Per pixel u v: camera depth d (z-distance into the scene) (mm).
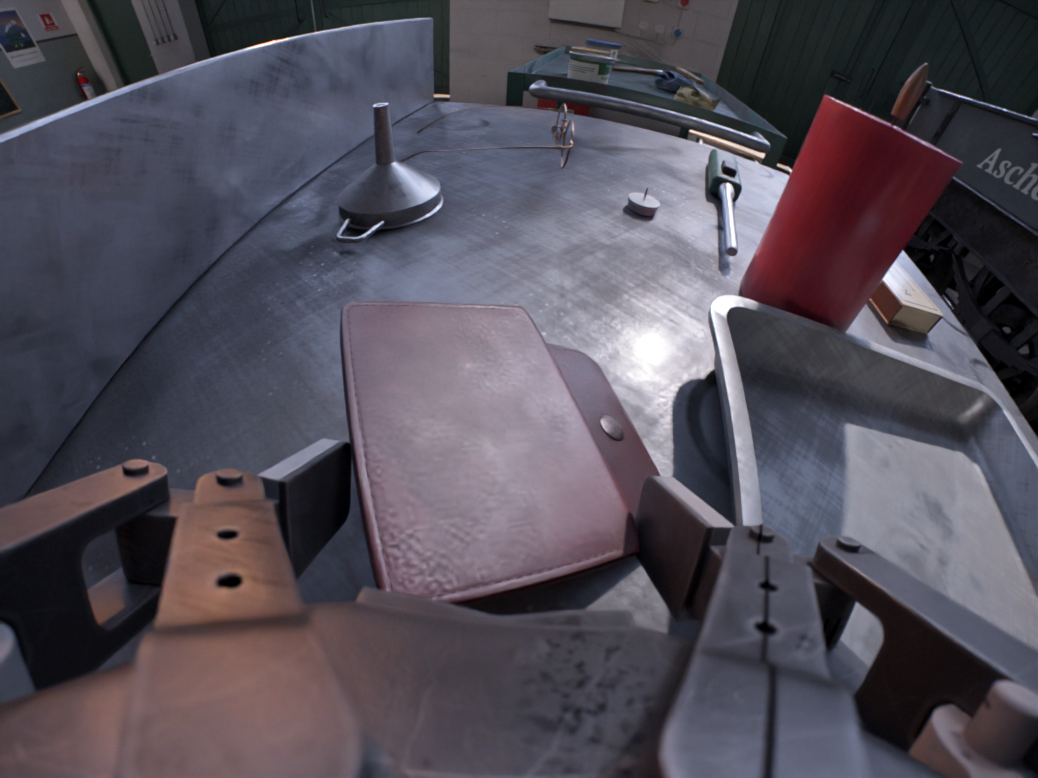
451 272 210
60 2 2396
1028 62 1624
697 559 71
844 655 52
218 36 3061
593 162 326
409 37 335
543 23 2647
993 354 1013
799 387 176
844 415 167
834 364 169
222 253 219
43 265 106
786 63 2492
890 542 126
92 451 131
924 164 101
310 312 188
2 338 96
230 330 179
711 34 2366
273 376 163
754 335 171
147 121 131
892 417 169
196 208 184
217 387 158
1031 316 952
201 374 162
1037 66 1610
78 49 2799
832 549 56
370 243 225
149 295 170
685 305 207
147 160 140
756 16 2272
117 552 108
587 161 327
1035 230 864
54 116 91
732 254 231
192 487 129
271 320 184
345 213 232
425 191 237
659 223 263
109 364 152
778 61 2506
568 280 211
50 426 122
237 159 201
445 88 3530
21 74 2373
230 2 2754
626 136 397
